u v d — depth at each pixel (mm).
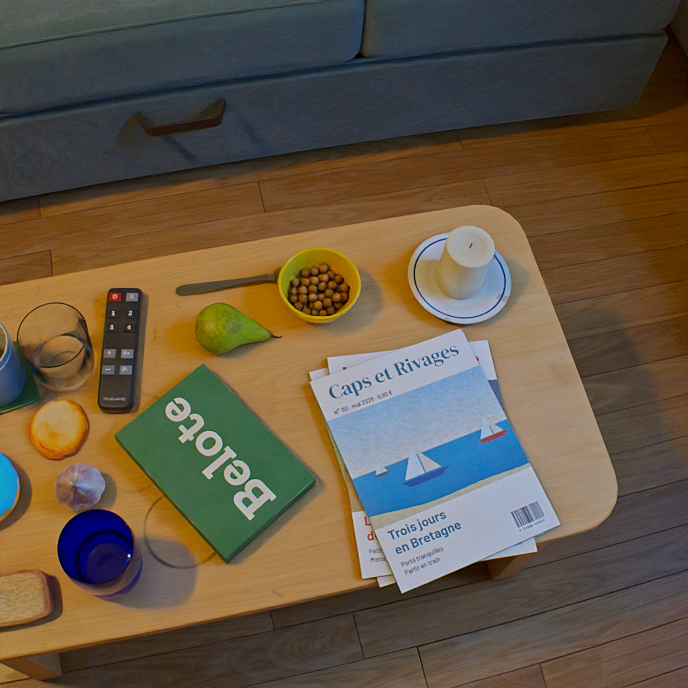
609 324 1680
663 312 1703
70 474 1011
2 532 1012
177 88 1518
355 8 1442
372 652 1370
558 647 1395
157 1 1369
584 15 1572
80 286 1170
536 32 1585
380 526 1045
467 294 1186
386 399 1120
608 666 1386
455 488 1074
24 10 1342
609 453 1558
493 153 1844
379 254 1232
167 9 1369
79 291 1167
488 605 1419
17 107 1428
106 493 1046
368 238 1242
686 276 1747
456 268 1138
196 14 1376
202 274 1194
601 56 1695
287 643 1366
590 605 1431
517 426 1132
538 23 1565
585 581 1449
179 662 1337
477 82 1681
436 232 1256
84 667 1318
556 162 1849
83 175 1629
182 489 1031
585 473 1110
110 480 1054
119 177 1662
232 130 1630
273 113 1618
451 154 1833
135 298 1148
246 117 1609
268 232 1708
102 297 1166
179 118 1565
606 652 1396
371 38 1510
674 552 1483
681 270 1752
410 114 1718
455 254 1131
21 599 959
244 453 1058
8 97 1399
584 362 1638
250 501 1032
